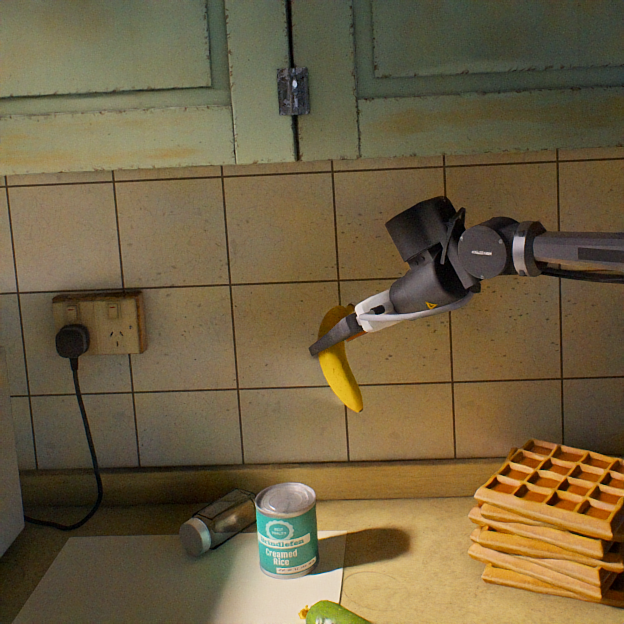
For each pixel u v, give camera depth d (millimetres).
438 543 1105
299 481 1223
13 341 1229
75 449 1248
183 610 995
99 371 1229
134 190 1190
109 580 1060
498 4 824
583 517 952
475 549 1038
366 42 839
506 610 967
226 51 847
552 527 986
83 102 861
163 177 1186
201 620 975
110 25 845
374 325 955
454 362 1203
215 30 845
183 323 1213
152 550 1121
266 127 849
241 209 1187
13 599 1035
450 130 842
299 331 1207
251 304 1205
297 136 869
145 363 1224
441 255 925
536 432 1211
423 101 839
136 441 1241
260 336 1211
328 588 1021
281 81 841
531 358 1197
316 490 1224
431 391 1210
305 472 1221
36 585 1060
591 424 1206
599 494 1008
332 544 1113
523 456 1110
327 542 1118
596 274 859
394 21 831
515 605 974
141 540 1146
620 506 969
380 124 844
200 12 839
